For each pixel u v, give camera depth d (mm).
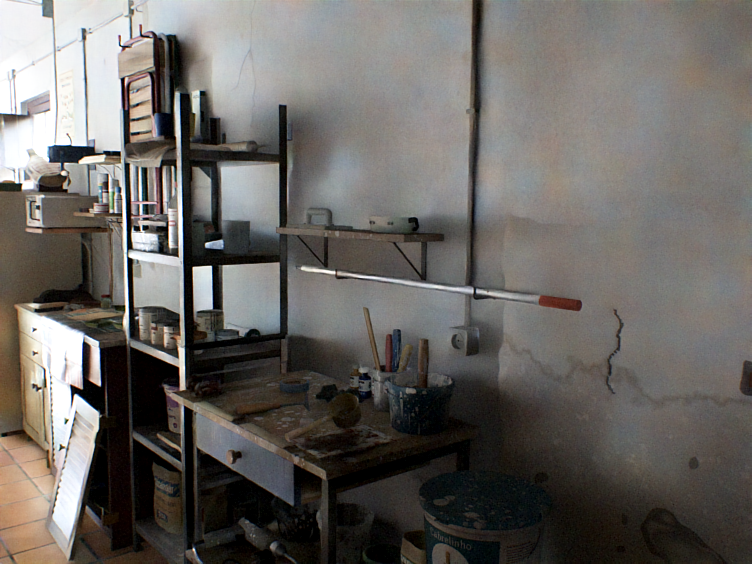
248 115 2731
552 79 1643
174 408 2698
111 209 3731
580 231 1603
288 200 2550
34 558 2751
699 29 1373
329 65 2307
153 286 3573
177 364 2379
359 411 1840
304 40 2408
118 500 2807
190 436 2183
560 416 1670
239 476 2411
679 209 1427
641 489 1519
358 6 2173
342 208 2302
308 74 2403
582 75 1581
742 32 1312
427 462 1950
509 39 1732
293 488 1668
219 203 2906
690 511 1436
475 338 1864
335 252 2348
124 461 2807
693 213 1406
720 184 1361
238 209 2840
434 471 2042
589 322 1592
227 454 1851
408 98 2026
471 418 1914
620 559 1569
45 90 4822
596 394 1590
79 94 4274
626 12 1489
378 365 1976
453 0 1867
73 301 3942
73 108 4368
